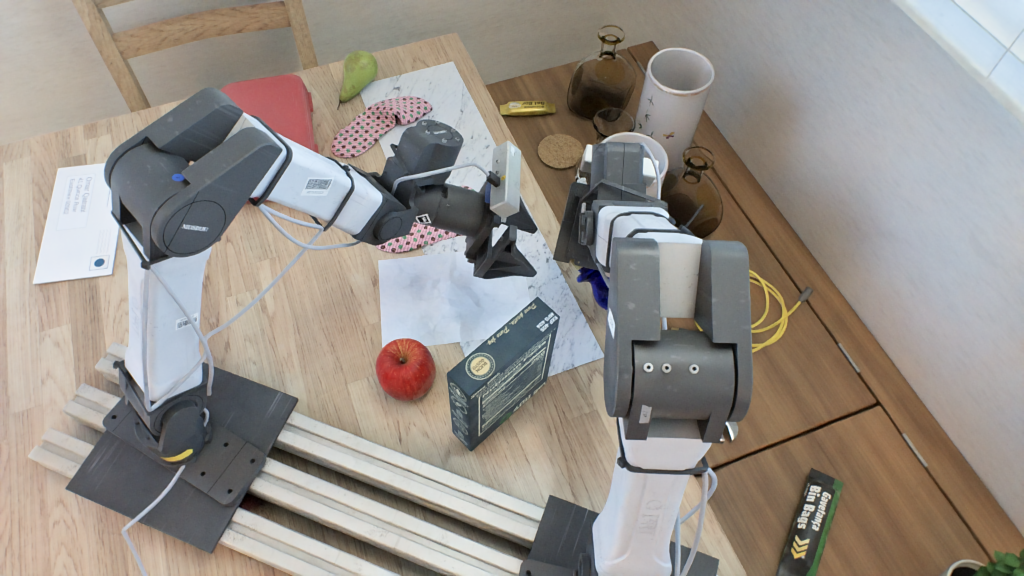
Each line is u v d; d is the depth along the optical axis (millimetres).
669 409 481
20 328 989
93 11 1335
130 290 649
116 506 813
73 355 967
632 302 482
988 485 1170
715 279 484
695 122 1343
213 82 1688
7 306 1008
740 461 1194
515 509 816
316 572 781
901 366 1278
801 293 1373
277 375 951
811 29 1236
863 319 1336
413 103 1204
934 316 1170
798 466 1189
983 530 1134
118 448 849
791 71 1317
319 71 1262
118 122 1197
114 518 852
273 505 860
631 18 1825
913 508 1153
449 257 1048
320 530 845
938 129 1053
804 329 1326
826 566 1106
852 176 1250
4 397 935
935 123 1055
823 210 1350
